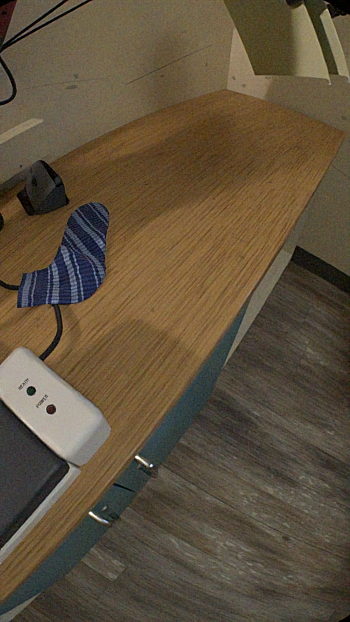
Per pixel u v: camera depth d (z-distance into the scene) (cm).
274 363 113.2
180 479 89.8
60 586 65.1
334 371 111.2
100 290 39.1
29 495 19.6
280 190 53.6
